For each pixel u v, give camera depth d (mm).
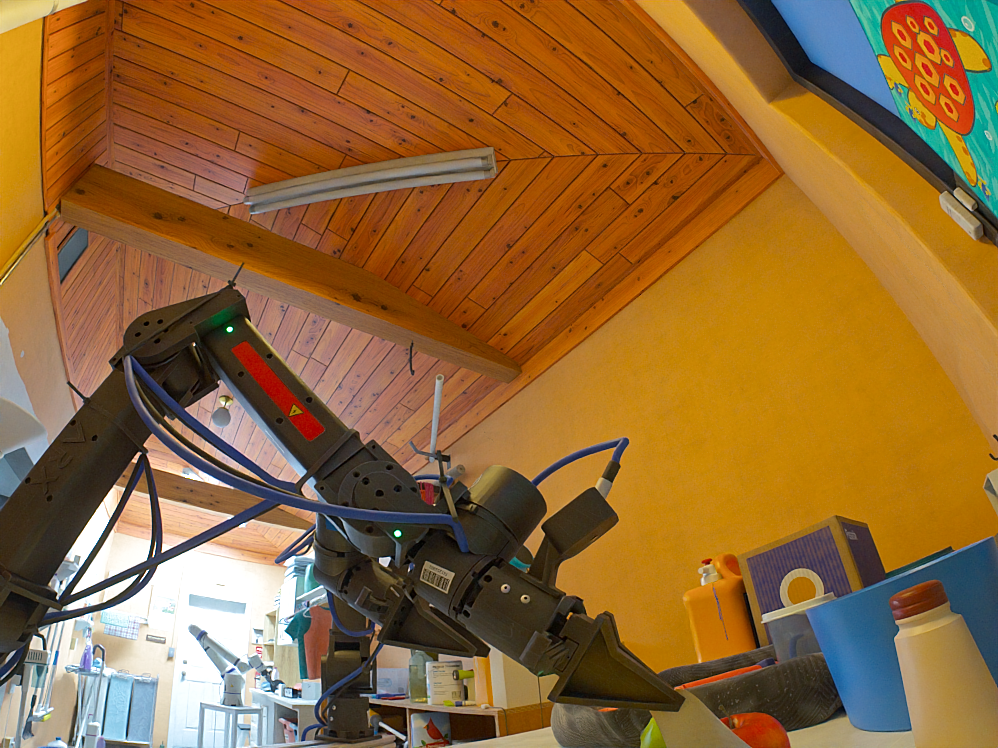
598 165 1760
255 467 294
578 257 2082
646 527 1599
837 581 608
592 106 1523
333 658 535
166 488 3888
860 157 598
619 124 1582
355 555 433
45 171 1156
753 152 1579
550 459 2172
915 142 488
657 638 1378
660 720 224
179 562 4866
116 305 2608
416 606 372
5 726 1469
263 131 1652
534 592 274
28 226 1197
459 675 1676
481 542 306
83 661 2520
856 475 1042
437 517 289
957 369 726
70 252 1637
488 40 1313
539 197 1897
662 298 1895
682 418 1631
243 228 1895
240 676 3058
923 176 492
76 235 1640
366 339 2612
